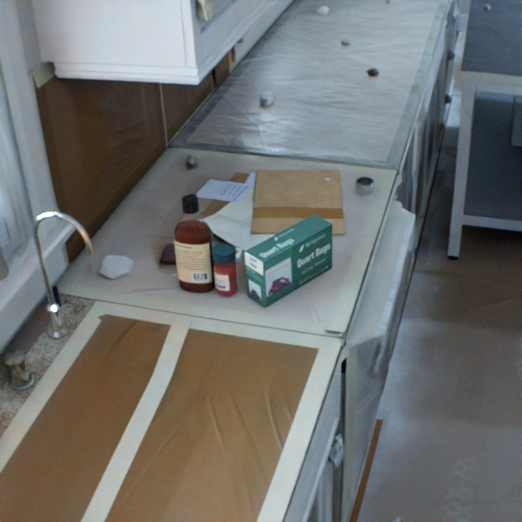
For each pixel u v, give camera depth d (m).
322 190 1.960
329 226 1.637
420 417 2.569
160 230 1.856
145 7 1.417
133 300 1.642
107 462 1.315
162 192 2.000
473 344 2.845
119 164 1.916
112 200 1.923
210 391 1.449
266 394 1.407
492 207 3.157
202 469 1.289
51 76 1.571
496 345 2.833
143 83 1.995
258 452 1.295
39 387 1.439
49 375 1.464
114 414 1.407
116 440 1.356
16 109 1.449
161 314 1.602
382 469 2.399
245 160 2.117
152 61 1.478
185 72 1.471
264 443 1.310
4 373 1.473
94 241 1.830
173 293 1.657
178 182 2.038
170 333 1.555
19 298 1.559
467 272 3.202
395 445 2.476
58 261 1.695
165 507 1.235
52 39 1.509
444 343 2.859
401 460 2.424
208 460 1.304
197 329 1.560
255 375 1.462
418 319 2.977
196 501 1.231
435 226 3.487
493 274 3.182
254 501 1.212
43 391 1.431
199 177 2.054
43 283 1.644
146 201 1.968
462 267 3.231
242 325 1.564
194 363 1.500
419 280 3.173
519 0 3.506
